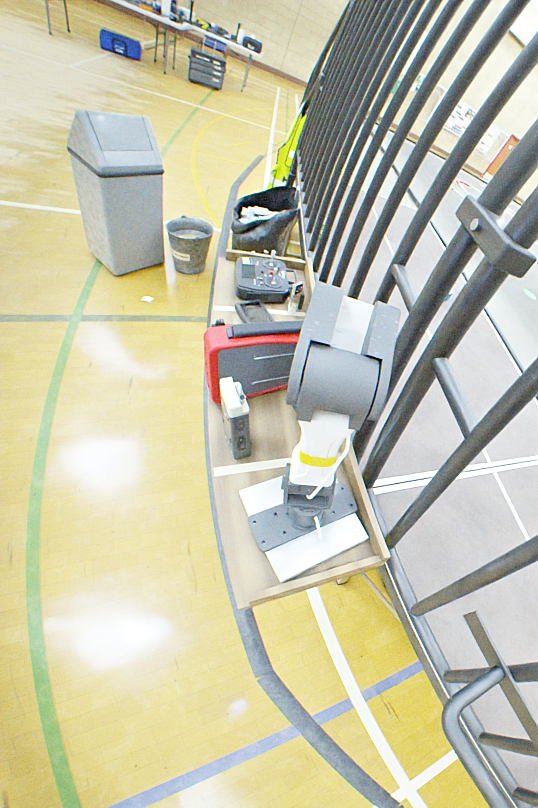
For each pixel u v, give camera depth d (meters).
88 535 0.617
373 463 0.595
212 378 0.419
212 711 0.706
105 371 0.804
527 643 0.885
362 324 0.291
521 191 11.331
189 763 0.566
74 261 0.725
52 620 0.440
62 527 0.551
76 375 0.697
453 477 0.441
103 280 0.846
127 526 0.740
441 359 0.417
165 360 1.046
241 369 0.461
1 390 0.443
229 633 0.879
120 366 0.864
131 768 0.435
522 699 0.404
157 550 0.800
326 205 0.761
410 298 0.446
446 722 0.335
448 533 0.905
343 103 0.689
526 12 4.695
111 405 0.802
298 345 0.220
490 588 0.904
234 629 0.899
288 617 1.066
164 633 0.709
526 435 1.396
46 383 0.589
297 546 0.476
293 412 0.589
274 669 0.932
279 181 1.502
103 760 0.389
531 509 1.186
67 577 0.520
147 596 0.714
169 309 1.119
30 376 0.538
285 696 0.904
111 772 0.389
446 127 7.503
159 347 1.035
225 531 0.408
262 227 1.076
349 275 1.139
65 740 0.338
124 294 0.931
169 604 0.763
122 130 0.511
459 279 1.773
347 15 0.660
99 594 0.587
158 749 0.521
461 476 1.041
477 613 0.433
